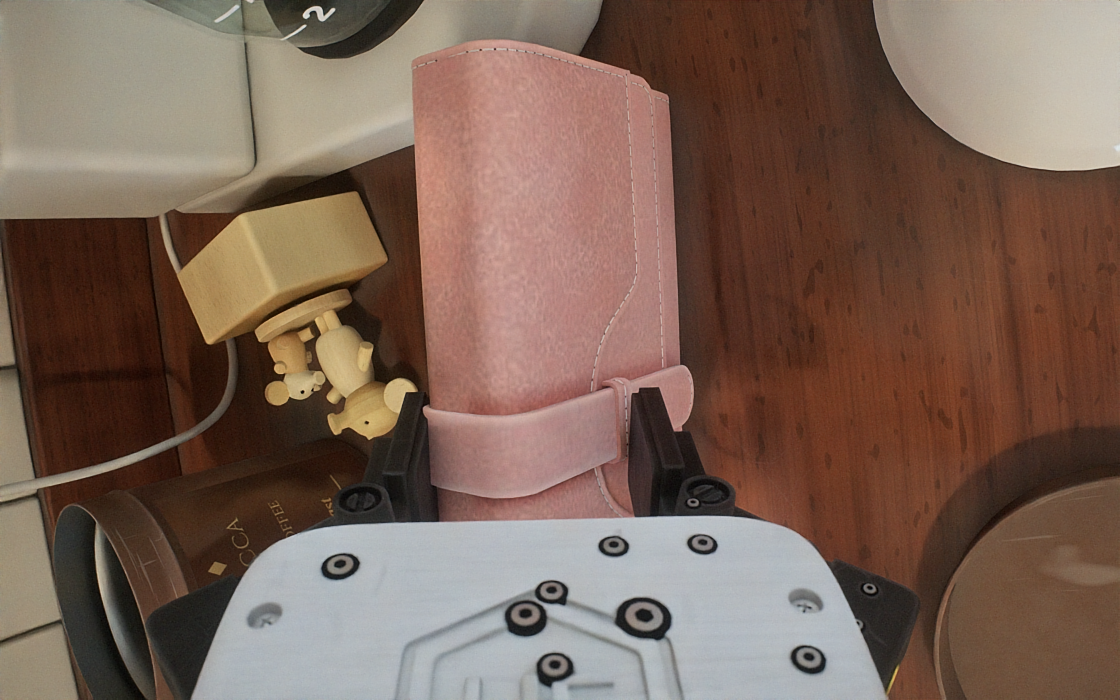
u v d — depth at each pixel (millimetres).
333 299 319
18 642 405
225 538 286
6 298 419
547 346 183
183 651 126
